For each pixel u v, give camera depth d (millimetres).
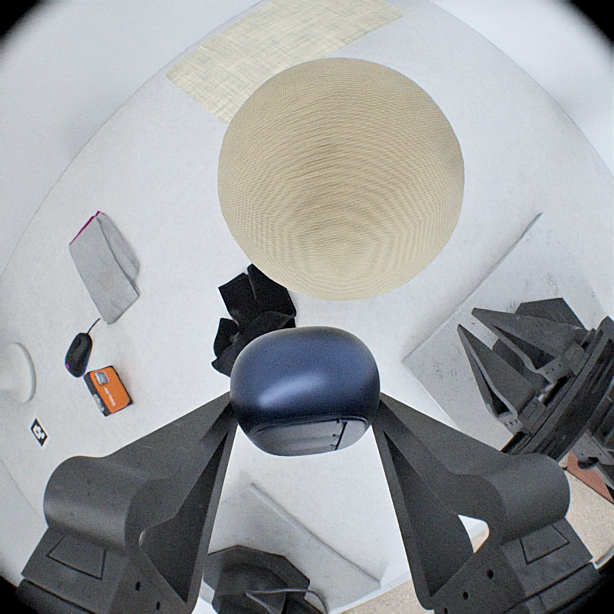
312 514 416
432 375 383
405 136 113
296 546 402
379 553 407
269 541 405
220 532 412
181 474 56
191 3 331
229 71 418
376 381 78
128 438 442
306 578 397
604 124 299
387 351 405
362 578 393
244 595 323
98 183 443
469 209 391
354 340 81
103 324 442
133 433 440
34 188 414
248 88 415
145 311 434
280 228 139
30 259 461
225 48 419
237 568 390
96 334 444
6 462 488
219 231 423
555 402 142
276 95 121
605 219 364
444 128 126
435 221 138
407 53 393
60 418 457
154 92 433
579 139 364
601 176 361
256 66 414
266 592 336
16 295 466
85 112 386
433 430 74
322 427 75
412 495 75
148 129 433
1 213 376
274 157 123
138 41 339
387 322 404
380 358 406
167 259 430
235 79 417
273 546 405
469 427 378
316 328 84
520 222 384
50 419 461
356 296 182
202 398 428
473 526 396
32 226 461
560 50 263
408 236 136
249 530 408
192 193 426
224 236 422
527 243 367
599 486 822
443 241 159
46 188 442
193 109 426
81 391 450
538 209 380
